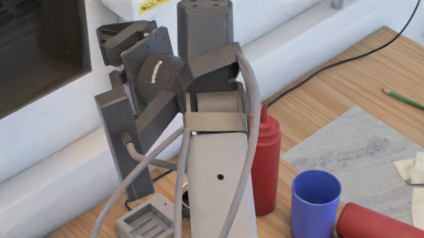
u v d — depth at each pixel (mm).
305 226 1353
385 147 1546
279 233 1401
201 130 880
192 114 885
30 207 1265
